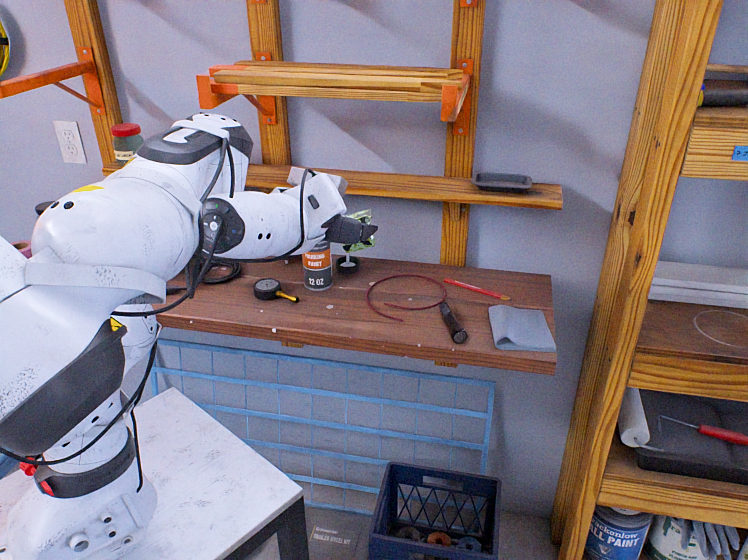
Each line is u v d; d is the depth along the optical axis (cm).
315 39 134.4
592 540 161.2
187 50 141.8
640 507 141.0
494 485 170.8
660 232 108.1
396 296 137.1
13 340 42.6
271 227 75.7
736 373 118.7
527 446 179.3
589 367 150.7
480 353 118.7
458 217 141.9
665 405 151.6
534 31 124.4
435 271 147.4
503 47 127.2
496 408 174.7
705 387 121.7
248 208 73.0
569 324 156.2
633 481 137.4
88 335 46.4
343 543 175.7
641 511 141.5
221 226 71.9
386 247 156.4
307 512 185.1
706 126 98.3
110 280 47.3
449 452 187.1
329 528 180.2
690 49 93.1
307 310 132.0
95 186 50.9
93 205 47.6
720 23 116.9
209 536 89.2
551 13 122.2
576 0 120.1
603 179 136.3
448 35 128.3
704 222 136.2
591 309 152.8
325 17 131.7
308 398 188.4
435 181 136.5
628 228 131.3
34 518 82.1
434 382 174.8
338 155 146.8
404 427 185.9
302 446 199.6
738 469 130.8
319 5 130.8
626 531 153.8
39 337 43.6
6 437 43.6
